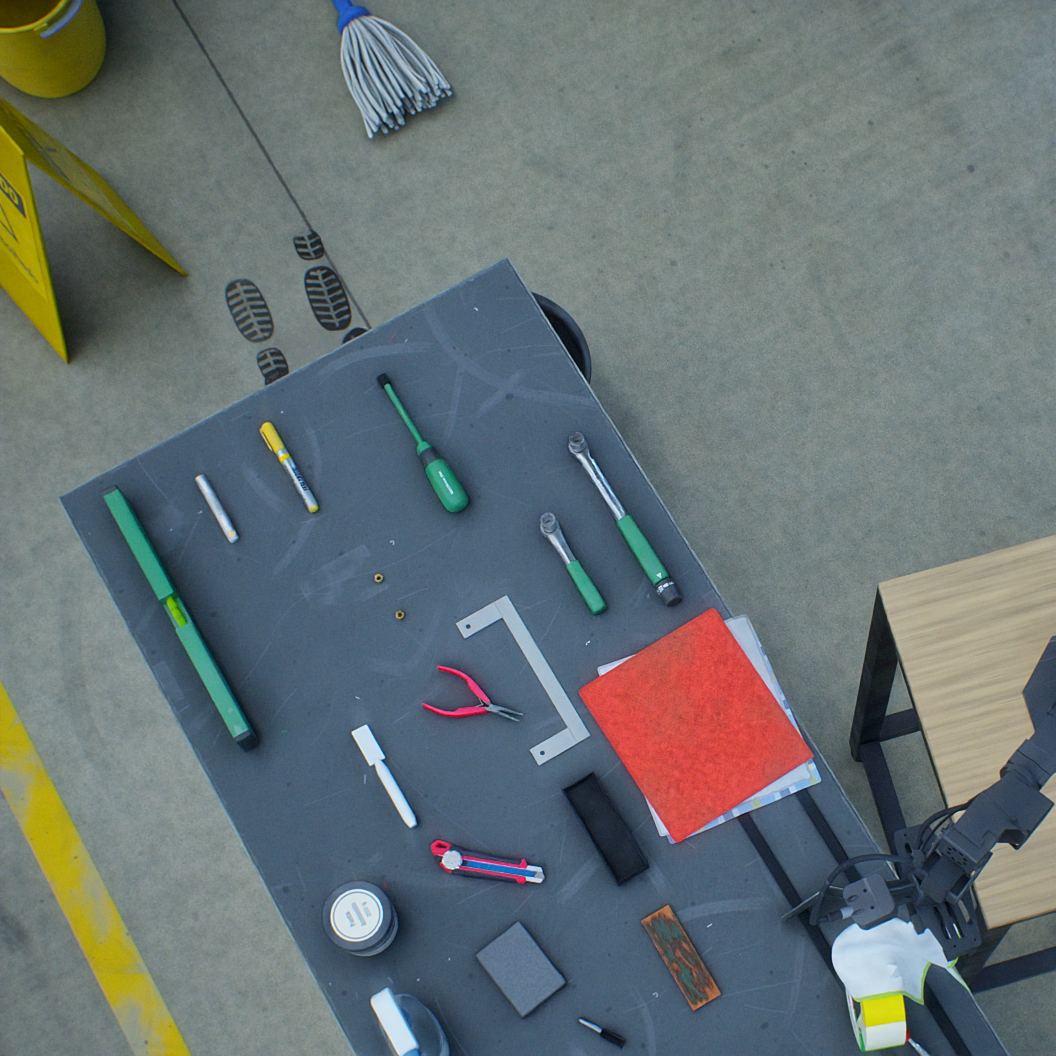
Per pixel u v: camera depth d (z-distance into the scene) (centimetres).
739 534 370.6
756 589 367.4
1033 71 398.7
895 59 399.8
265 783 269.1
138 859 353.6
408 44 394.0
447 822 267.4
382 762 268.9
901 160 393.1
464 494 278.7
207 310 384.8
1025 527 370.6
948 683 272.9
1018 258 386.7
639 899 264.2
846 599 366.7
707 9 403.5
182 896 351.6
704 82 398.6
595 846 264.1
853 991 248.9
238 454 283.1
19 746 359.7
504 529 279.5
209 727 271.5
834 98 397.3
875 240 388.1
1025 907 263.9
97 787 357.5
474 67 400.0
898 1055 258.0
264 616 276.0
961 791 268.5
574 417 284.4
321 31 402.6
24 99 398.6
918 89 397.7
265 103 397.9
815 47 400.7
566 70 399.6
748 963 261.6
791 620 365.6
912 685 272.8
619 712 271.0
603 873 265.2
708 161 393.4
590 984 261.0
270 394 285.8
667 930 262.4
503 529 279.5
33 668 364.0
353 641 274.9
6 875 353.0
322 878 265.3
